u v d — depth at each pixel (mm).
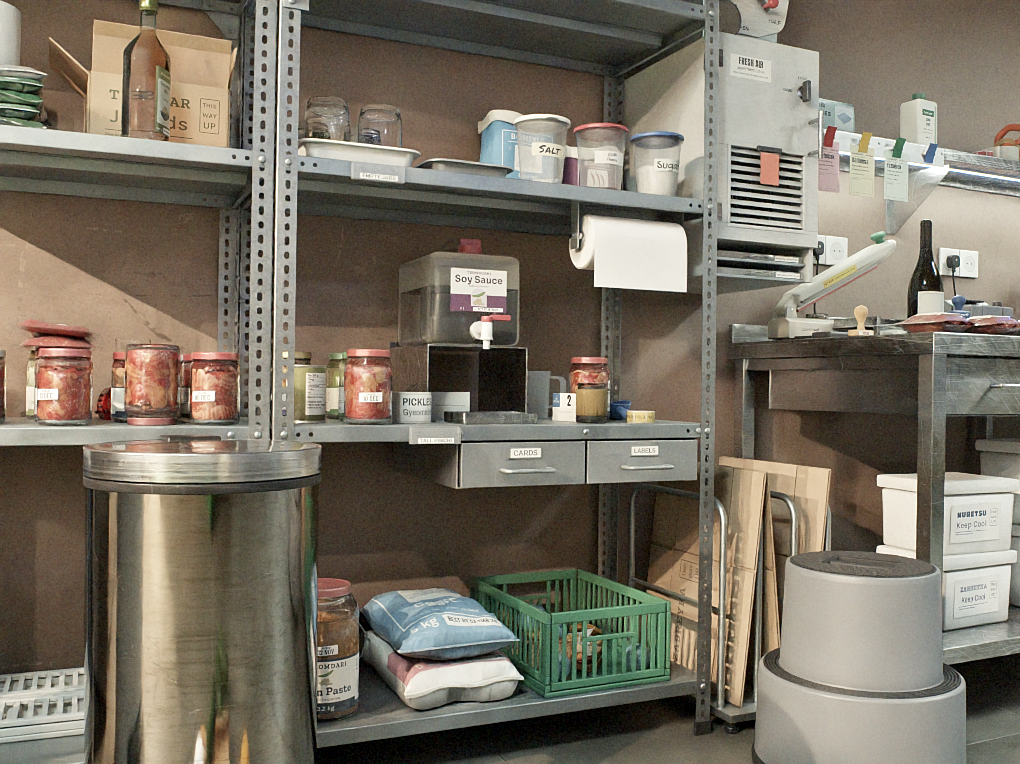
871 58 2850
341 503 2192
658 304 2542
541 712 1896
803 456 2748
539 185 1888
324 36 2169
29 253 1922
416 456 2051
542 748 1966
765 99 2186
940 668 1777
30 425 1575
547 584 2357
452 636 1852
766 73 2187
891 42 2884
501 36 2253
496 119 2140
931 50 2954
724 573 2078
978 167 2829
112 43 1679
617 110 2453
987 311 2603
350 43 2194
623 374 2499
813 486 2232
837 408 2313
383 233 2229
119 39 1682
